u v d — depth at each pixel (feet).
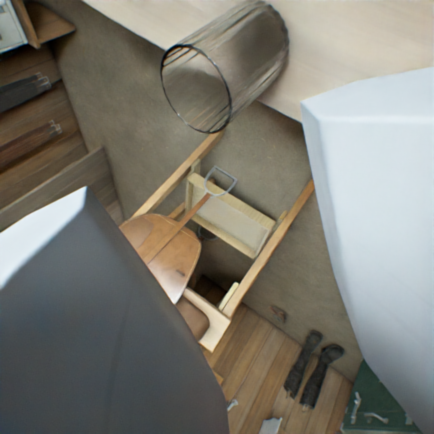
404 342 0.192
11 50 6.223
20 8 5.063
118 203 10.336
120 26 5.269
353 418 6.625
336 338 8.144
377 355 0.246
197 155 5.058
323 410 8.858
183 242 4.254
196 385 0.240
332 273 6.406
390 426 5.468
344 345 8.147
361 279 0.199
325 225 0.273
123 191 9.675
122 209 10.754
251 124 4.996
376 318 0.210
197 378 0.245
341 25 0.803
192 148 6.271
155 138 6.782
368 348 0.256
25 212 7.377
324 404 8.938
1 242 0.173
